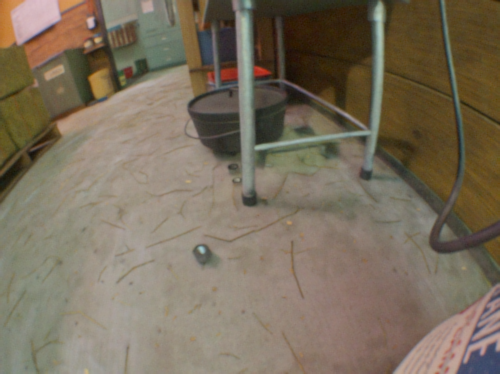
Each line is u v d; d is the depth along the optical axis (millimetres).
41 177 759
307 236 393
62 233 456
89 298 315
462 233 299
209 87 1517
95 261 384
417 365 96
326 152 618
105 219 485
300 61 902
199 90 1256
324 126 767
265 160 612
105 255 396
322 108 840
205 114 518
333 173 535
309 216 432
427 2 214
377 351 211
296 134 727
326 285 311
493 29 113
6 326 226
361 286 297
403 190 454
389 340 218
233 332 271
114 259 387
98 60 2086
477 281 229
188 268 365
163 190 553
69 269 366
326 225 408
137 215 486
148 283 343
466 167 276
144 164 678
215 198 506
